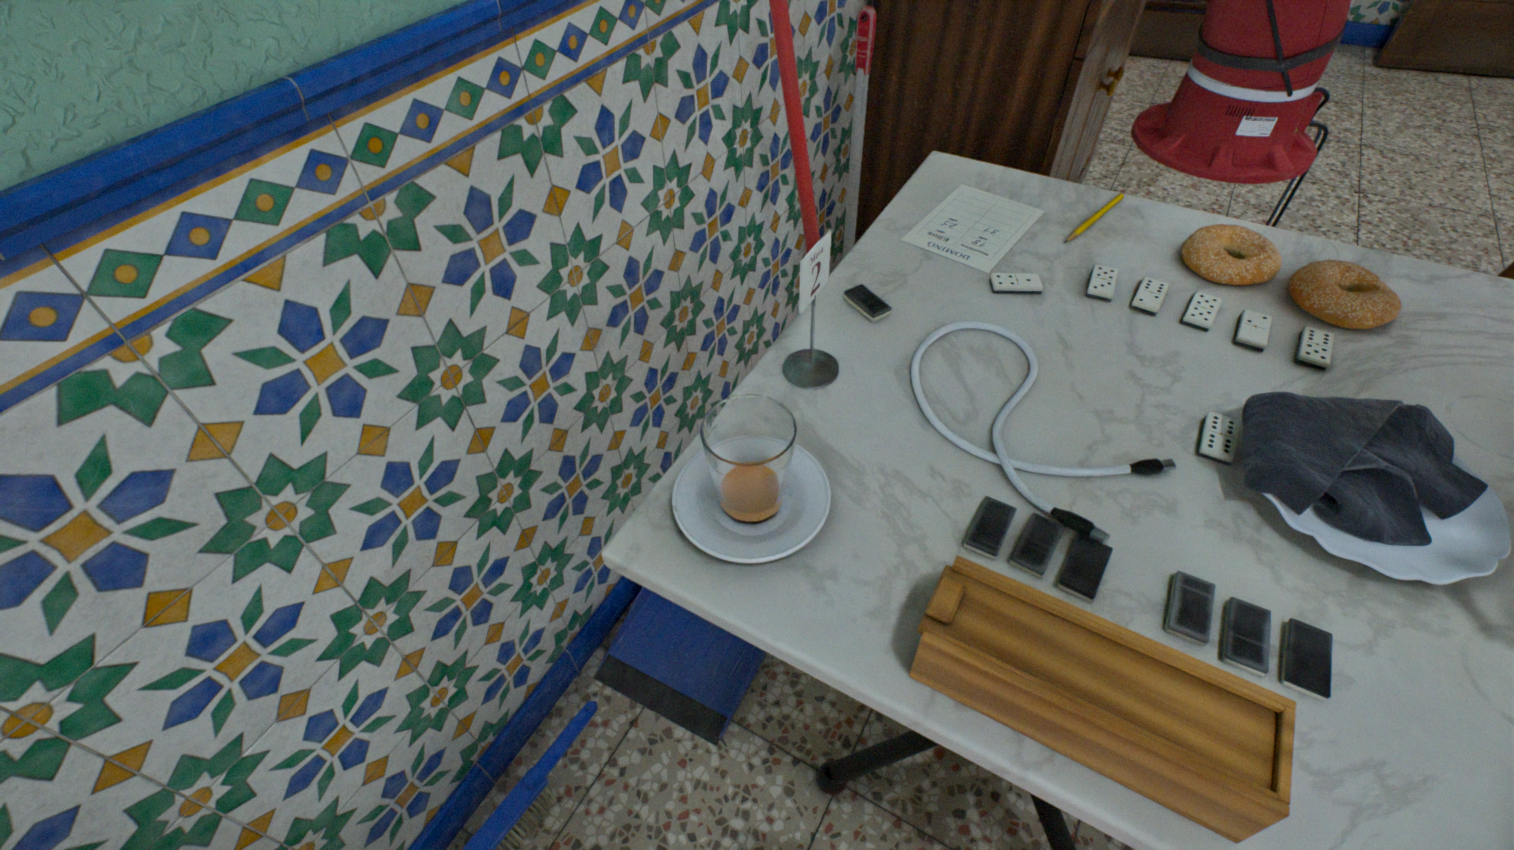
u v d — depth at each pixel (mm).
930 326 698
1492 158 2336
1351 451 523
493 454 852
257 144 507
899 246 791
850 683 462
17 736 516
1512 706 444
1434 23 2679
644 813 1085
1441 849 393
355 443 675
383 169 603
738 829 1067
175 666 599
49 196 417
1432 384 630
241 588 626
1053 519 542
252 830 737
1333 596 495
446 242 685
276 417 598
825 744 1146
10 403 446
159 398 516
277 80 508
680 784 1111
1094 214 815
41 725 528
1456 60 2731
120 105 440
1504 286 719
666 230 1005
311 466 643
